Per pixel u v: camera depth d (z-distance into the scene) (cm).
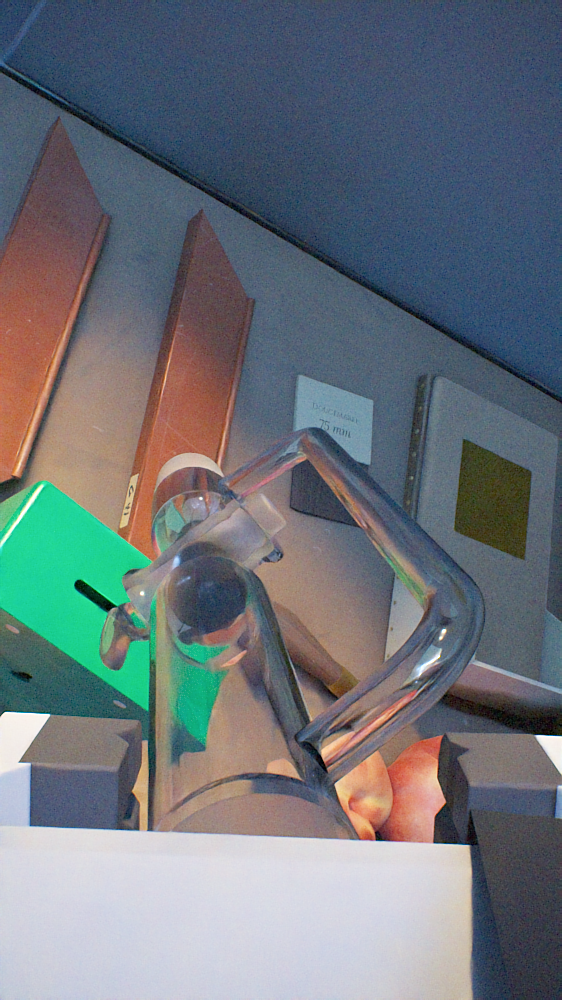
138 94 69.6
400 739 76.6
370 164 71.7
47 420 65.8
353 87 65.4
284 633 69.6
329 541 76.7
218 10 61.8
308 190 75.5
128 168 73.4
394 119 67.3
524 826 6.3
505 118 65.5
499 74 62.3
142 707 38.0
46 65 68.7
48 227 66.4
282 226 80.0
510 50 60.5
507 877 5.1
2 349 62.9
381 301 85.0
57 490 37.9
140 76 68.0
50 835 6.2
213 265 73.4
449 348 88.5
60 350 64.7
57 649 36.8
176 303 71.8
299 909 5.4
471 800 9.7
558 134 65.9
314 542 75.9
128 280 71.4
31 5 71.6
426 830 67.5
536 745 10.7
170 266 73.7
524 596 83.9
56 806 9.7
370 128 68.5
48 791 9.7
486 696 78.4
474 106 65.0
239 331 73.5
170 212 74.7
